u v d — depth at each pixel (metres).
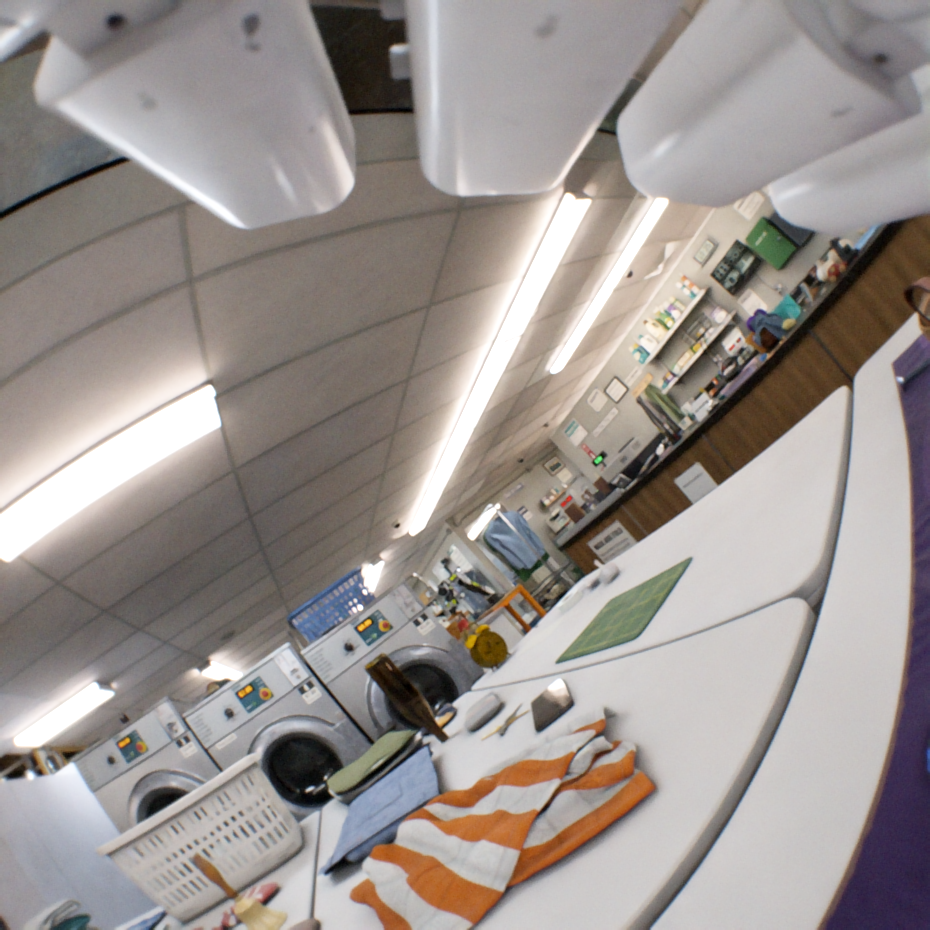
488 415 4.627
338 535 4.203
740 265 3.353
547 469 8.733
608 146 2.019
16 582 1.218
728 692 0.315
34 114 0.354
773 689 0.264
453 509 7.273
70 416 1.082
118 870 1.462
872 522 0.301
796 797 0.152
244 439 2.026
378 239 1.636
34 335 0.782
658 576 0.823
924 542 0.206
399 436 3.428
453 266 2.152
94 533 1.546
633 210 2.966
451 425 4.070
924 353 0.376
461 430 4.118
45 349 0.846
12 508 1.006
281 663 2.017
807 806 0.139
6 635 1.282
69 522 1.363
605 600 1.033
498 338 3.195
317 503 3.270
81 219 0.680
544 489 8.488
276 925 0.330
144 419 1.382
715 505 0.908
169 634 2.938
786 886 0.100
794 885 0.097
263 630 4.872
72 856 1.157
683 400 4.676
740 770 0.218
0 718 1.477
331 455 2.854
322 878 0.466
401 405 3.029
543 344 4.071
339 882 0.426
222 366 1.557
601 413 5.669
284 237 1.303
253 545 2.983
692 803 0.222
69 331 0.888
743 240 3.264
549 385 5.410
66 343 0.902
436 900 0.256
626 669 0.558
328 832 0.712
